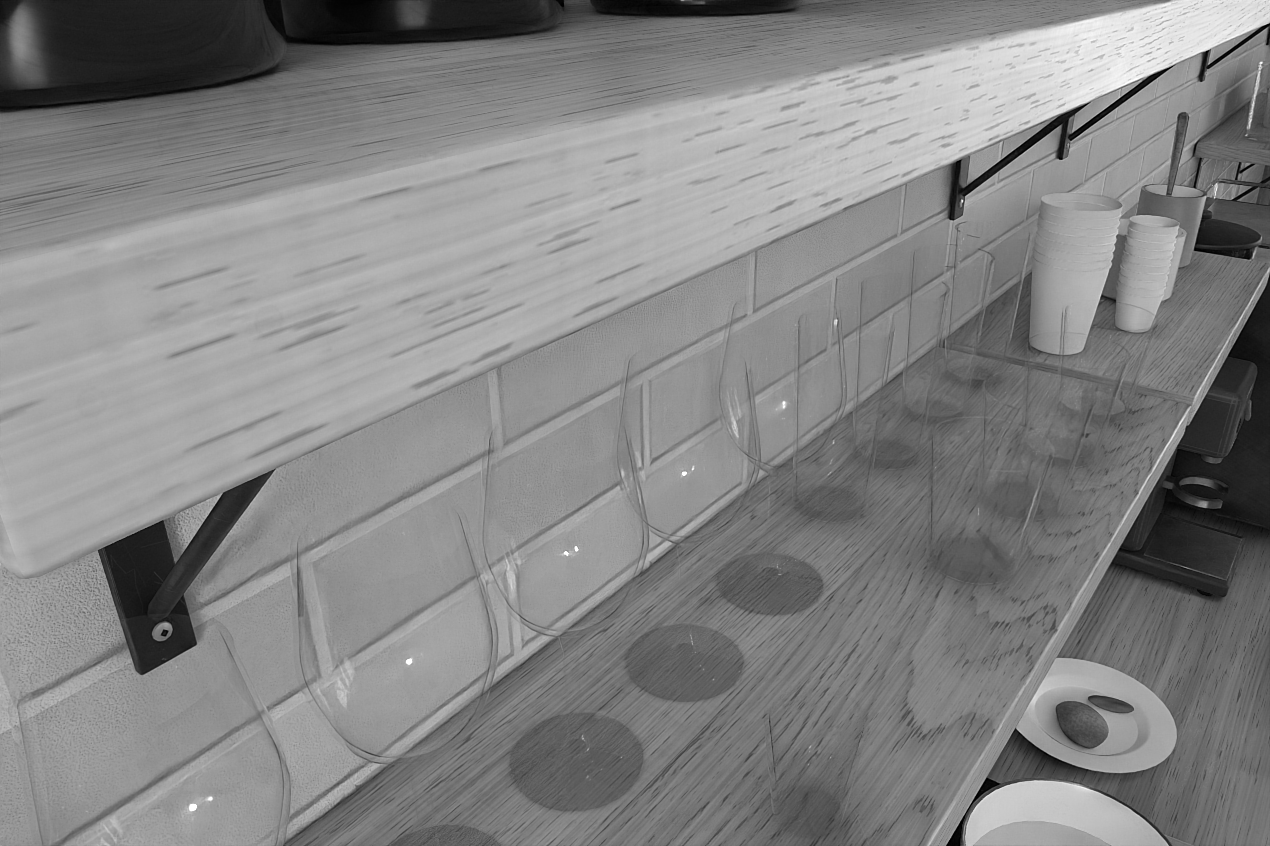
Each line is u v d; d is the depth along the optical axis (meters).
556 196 0.132
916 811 0.465
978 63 0.241
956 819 0.483
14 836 0.349
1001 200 1.053
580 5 0.375
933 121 0.228
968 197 0.968
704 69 0.184
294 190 0.102
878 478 0.751
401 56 0.217
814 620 0.597
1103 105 1.297
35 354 0.084
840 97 0.189
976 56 0.239
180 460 0.098
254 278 0.100
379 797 0.478
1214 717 1.247
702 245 0.164
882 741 0.506
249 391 0.103
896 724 0.517
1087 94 0.328
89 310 0.087
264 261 0.100
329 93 0.165
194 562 0.316
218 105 0.156
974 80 0.242
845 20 0.290
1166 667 1.336
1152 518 1.527
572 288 0.140
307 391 0.108
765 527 0.692
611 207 0.142
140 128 0.138
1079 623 1.427
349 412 0.114
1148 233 0.964
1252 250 1.539
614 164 0.140
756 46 0.222
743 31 0.259
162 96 0.168
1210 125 2.059
